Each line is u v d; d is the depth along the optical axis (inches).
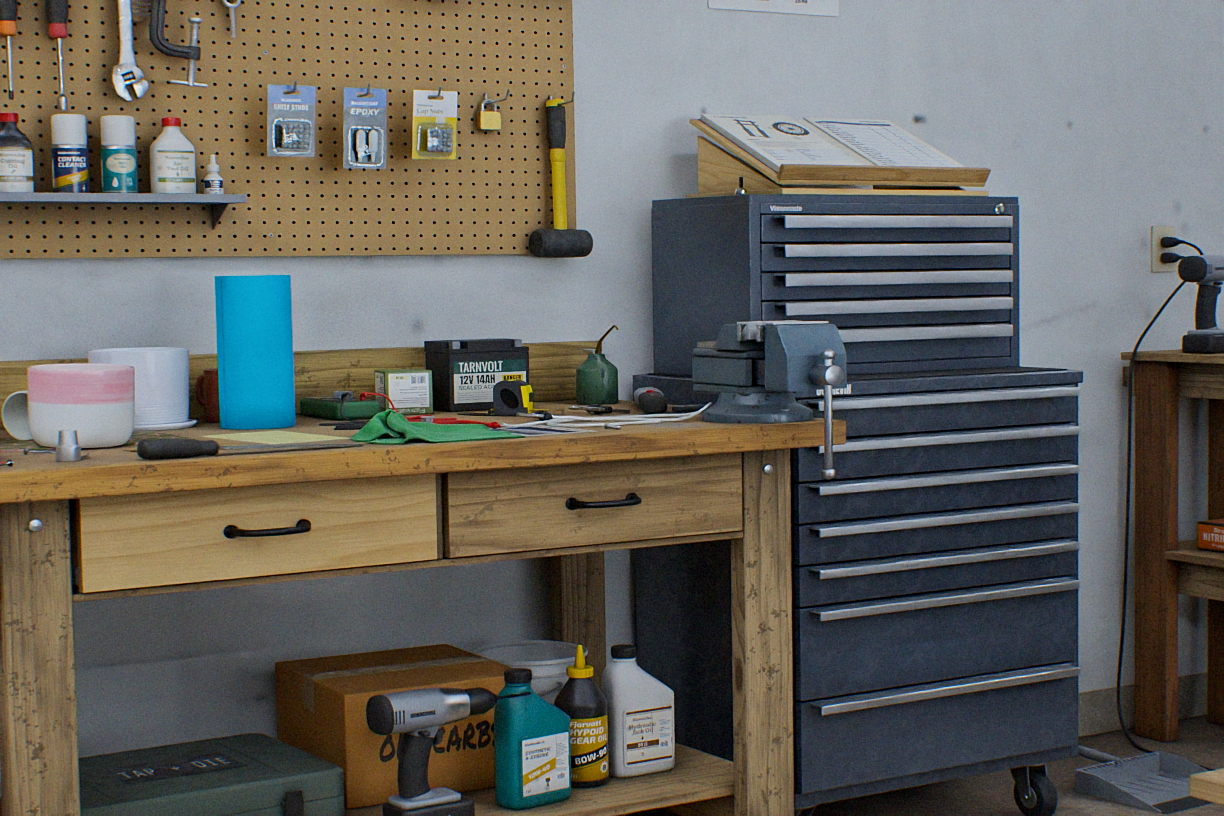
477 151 138.97
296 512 106.74
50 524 100.40
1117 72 170.90
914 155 147.36
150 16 124.78
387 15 134.95
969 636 140.51
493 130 139.09
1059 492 144.18
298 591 134.80
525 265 142.39
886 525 134.62
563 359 143.49
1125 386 172.82
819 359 118.47
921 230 143.21
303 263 133.73
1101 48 169.80
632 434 114.45
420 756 114.98
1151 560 170.33
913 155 147.30
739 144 141.84
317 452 105.14
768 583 123.46
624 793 123.17
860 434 134.57
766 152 140.45
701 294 140.66
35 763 100.66
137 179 126.73
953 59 161.55
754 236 135.77
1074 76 168.39
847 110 156.34
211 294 130.55
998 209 146.62
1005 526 141.69
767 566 123.35
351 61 133.78
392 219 135.94
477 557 113.03
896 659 137.22
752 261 135.80
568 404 139.36
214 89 129.01
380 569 109.98
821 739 134.25
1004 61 164.33
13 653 99.80
